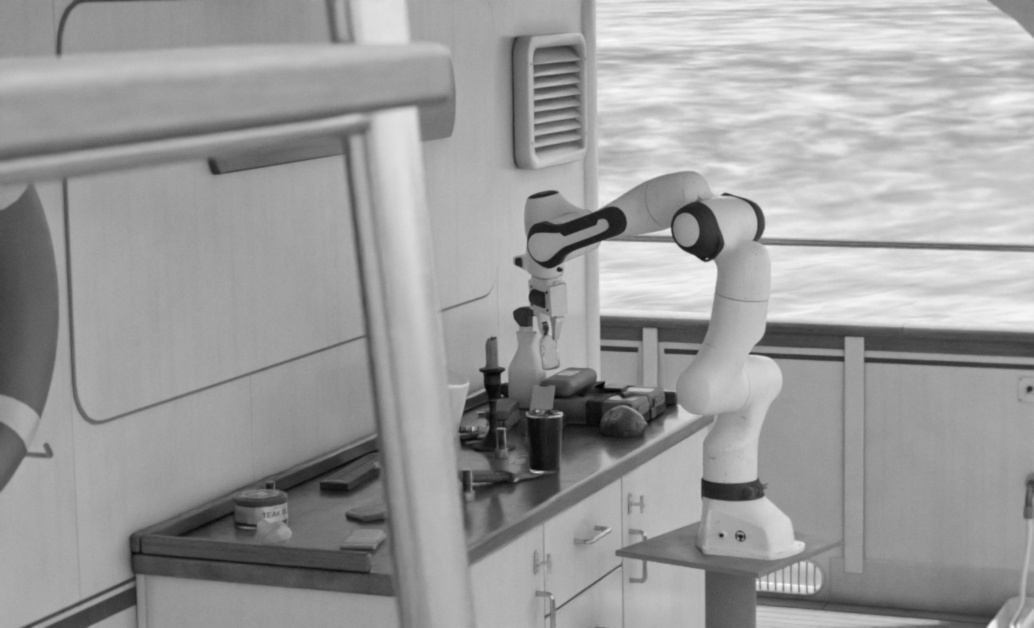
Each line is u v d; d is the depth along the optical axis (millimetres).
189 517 4411
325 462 4930
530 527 4535
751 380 4716
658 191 4754
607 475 4934
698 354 4703
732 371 4666
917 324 7044
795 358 7176
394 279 1009
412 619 1028
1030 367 6907
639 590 5194
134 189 4216
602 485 4908
